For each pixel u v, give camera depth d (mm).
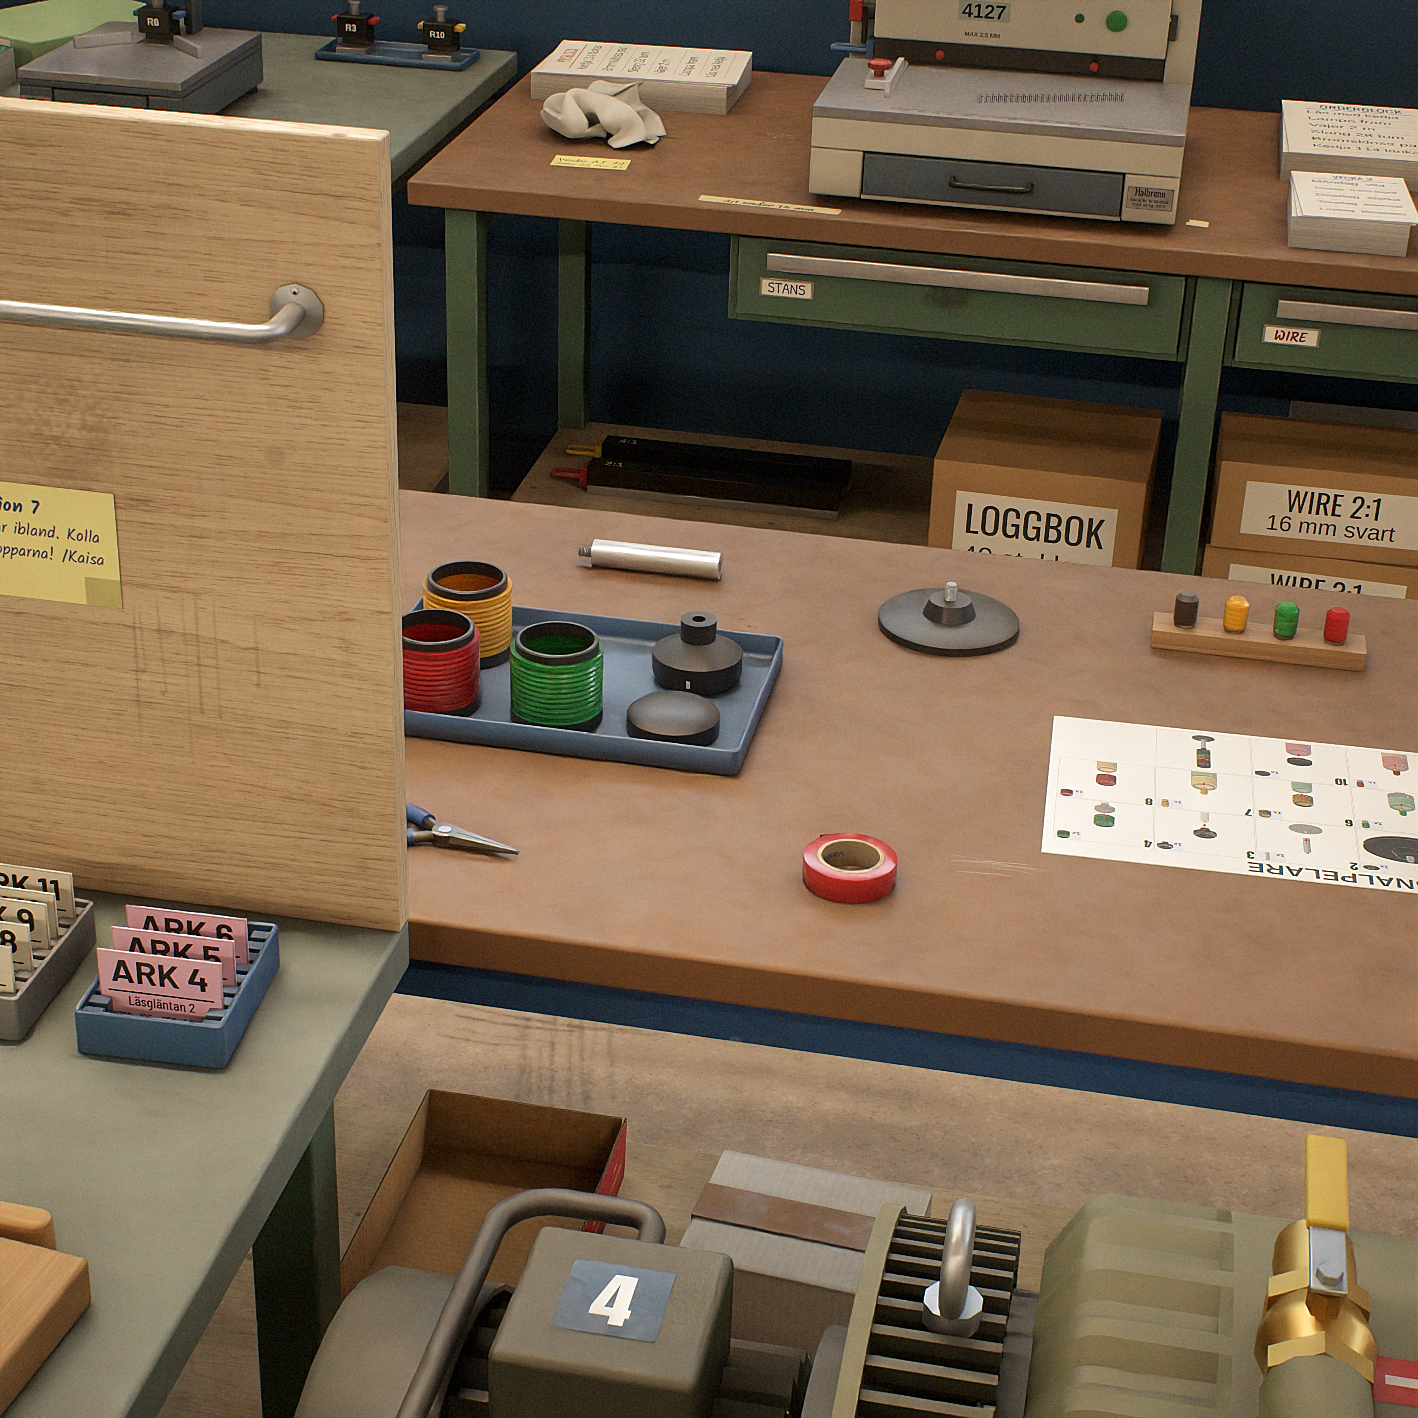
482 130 3672
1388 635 2123
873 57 3582
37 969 1494
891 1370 1159
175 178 1400
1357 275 3240
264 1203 1390
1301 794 1875
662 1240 1308
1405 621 2149
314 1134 1605
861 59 3577
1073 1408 1138
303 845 1581
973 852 1787
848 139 3351
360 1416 1222
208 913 1610
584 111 3619
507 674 2001
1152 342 3372
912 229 3327
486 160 3533
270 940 1531
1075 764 1905
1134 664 2060
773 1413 1235
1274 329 3330
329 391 1439
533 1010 1758
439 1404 1225
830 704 1980
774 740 1925
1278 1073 1610
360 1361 1244
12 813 1614
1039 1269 2408
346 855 1578
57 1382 1233
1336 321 3277
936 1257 1239
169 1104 1433
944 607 2087
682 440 4257
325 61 4006
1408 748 1946
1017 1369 1198
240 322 1431
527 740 1890
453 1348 1229
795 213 3355
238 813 1580
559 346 4227
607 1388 1183
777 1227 2293
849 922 1700
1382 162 3535
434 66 3978
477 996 1762
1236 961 1673
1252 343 3346
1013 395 3867
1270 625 2096
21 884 1551
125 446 1481
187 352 1446
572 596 2140
